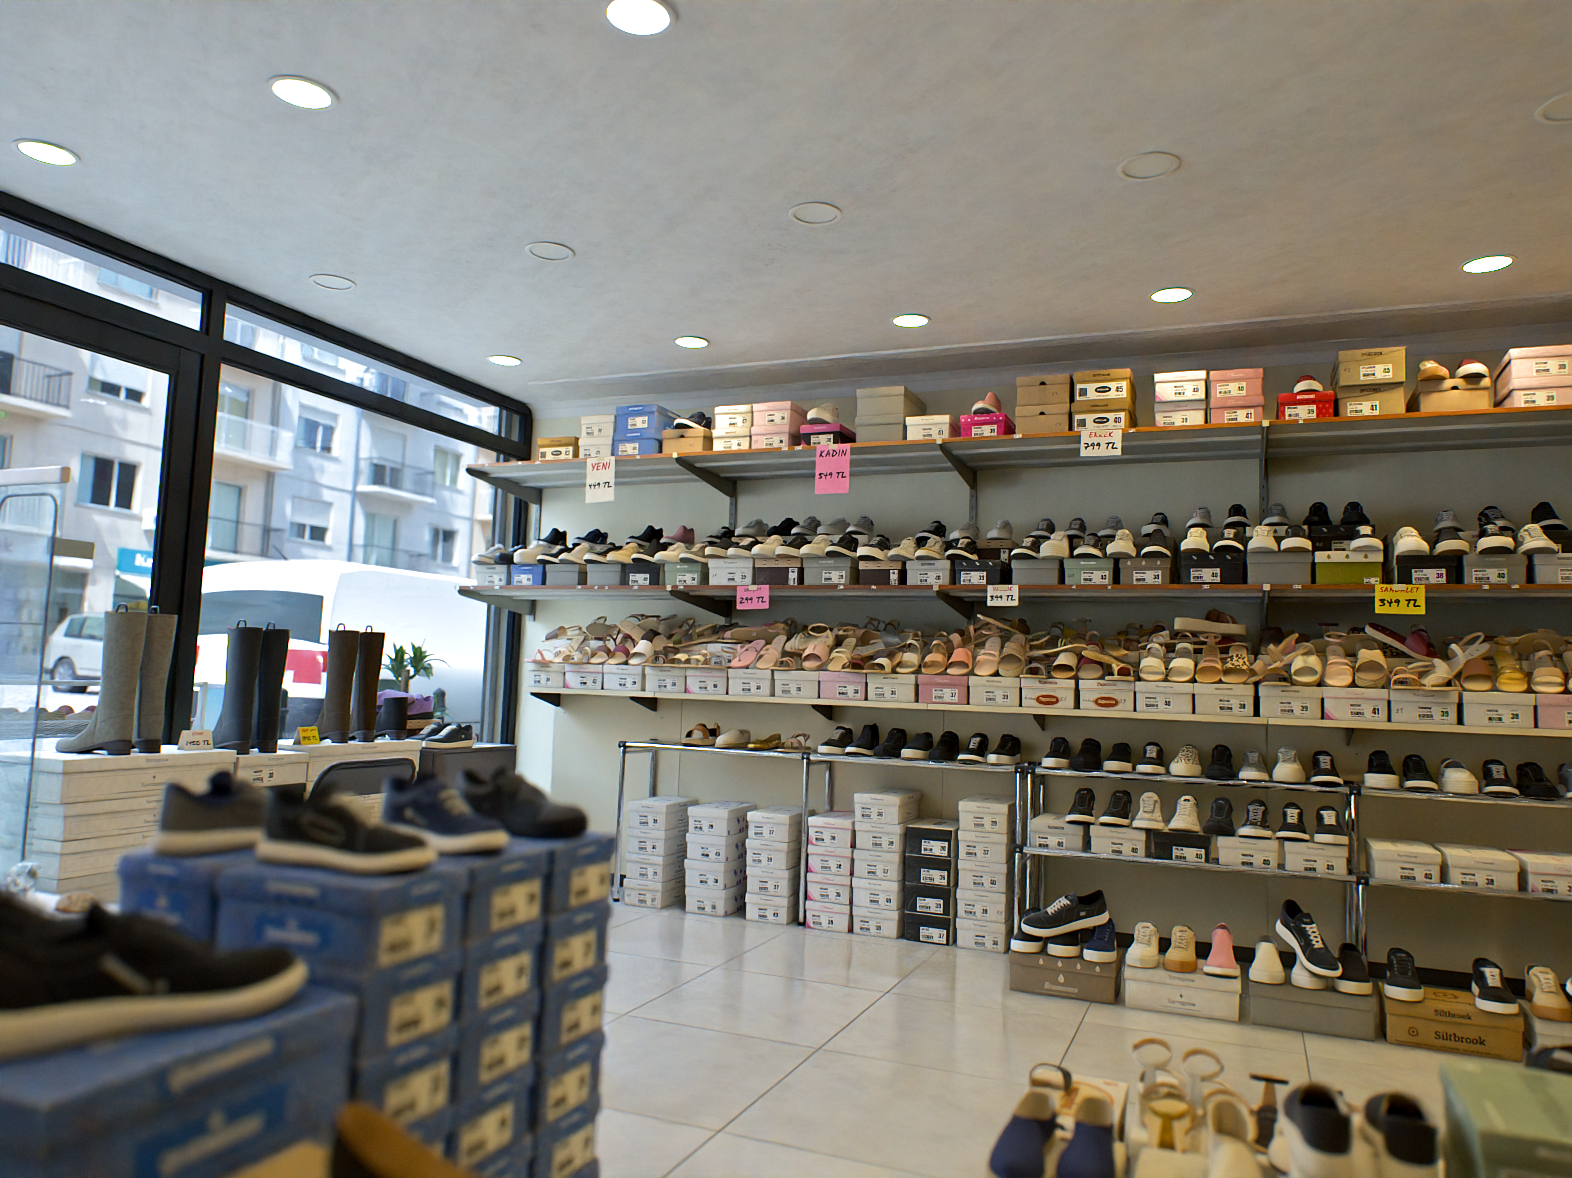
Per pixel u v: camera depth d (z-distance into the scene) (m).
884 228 3.490
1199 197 3.196
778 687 4.530
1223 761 3.888
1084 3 2.312
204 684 4.622
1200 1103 2.108
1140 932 3.481
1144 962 3.351
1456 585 3.699
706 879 4.494
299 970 1.124
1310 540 4.208
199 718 4.610
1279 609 4.469
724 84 2.676
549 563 5.136
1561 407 3.633
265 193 3.390
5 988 0.939
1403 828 3.835
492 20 2.445
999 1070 2.785
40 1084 0.887
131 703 3.399
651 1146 2.265
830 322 4.422
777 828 4.398
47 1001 0.958
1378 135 2.810
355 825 1.269
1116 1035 3.103
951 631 4.986
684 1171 2.155
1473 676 3.661
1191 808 3.750
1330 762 3.788
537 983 1.479
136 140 3.072
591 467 5.086
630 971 3.594
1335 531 4.073
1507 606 4.164
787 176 3.153
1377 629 3.864
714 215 3.437
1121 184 3.131
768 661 4.635
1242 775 3.800
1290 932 3.319
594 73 2.647
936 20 2.389
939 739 4.337
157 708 3.492
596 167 3.138
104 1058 0.950
